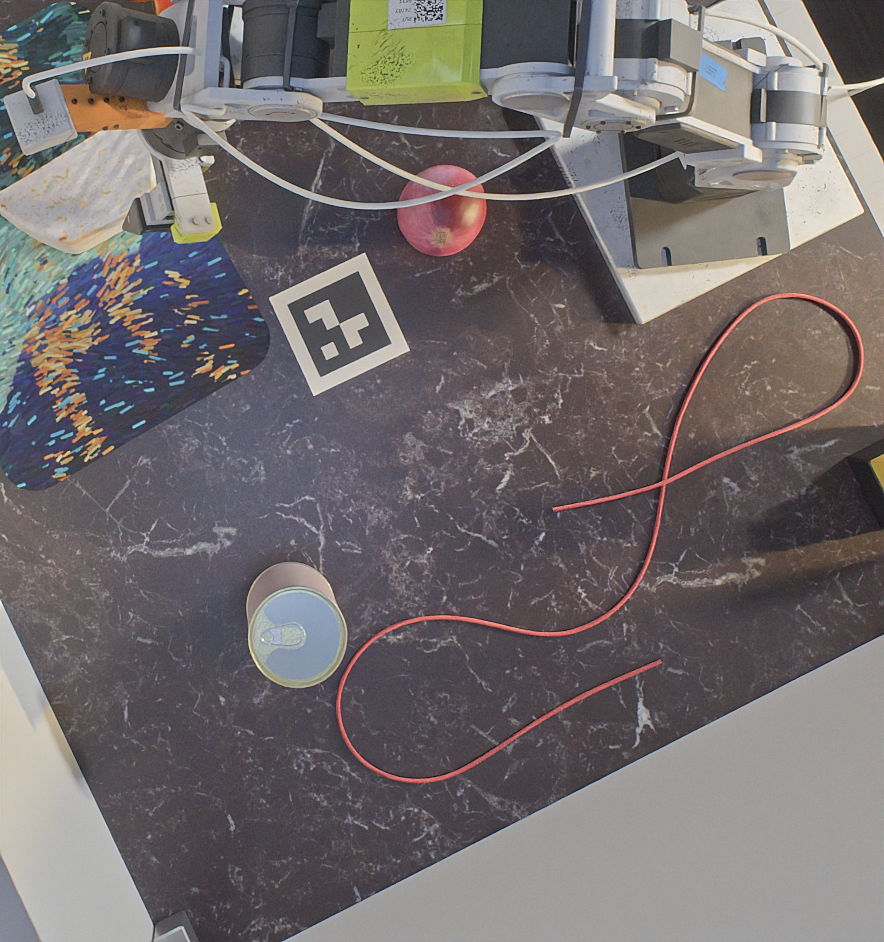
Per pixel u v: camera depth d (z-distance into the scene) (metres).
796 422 0.887
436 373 0.888
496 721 0.878
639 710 0.879
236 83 0.673
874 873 0.636
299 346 0.889
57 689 0.879
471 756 0.877
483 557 0.883
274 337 0.890
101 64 0.660
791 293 0.888
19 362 0.885
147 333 0.886
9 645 0.851
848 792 0.716
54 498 0.885
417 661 0.880
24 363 0.885
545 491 0.885
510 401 0.888
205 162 0.782
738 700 0.879
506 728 0.878
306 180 0.894
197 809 0.876
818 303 0.891
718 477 0.885
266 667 0.793
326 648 0.793
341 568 0.883
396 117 0.896
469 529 0.884
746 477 0.885
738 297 0.891
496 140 0.895
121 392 0.884
